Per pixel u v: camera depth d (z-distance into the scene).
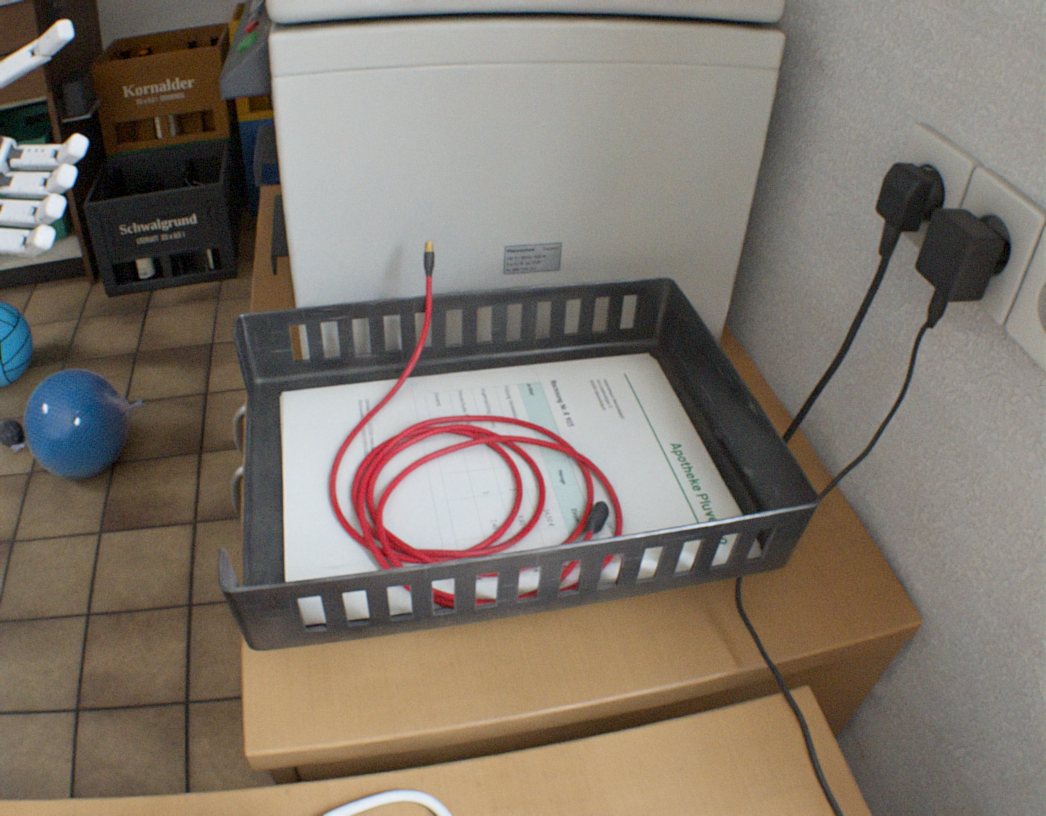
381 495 0.526
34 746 1.118
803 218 0.679
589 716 0.508
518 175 0.617
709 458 0.568
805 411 0.606
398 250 0.637
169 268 2.101
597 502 0.516
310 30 0.508
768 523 0.458
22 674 1.217
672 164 0.639
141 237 2.019
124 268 2.143
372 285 0.653
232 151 2.288
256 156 0.655
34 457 1.620
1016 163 0.424
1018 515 0.462
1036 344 0.421
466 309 0.616
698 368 0.605
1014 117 0.417
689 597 0.563
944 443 0.533
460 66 0.549
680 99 0.601
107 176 2.135
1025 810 0.449
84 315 2.038
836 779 0.436
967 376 0.501
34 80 1.705
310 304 0.650
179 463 1.637
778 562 0.493
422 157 0.589
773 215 0.729
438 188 0.609
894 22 0.508
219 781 1.125
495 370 0.634
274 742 0.462
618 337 0.666
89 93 1.870
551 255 0.672
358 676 0.502
